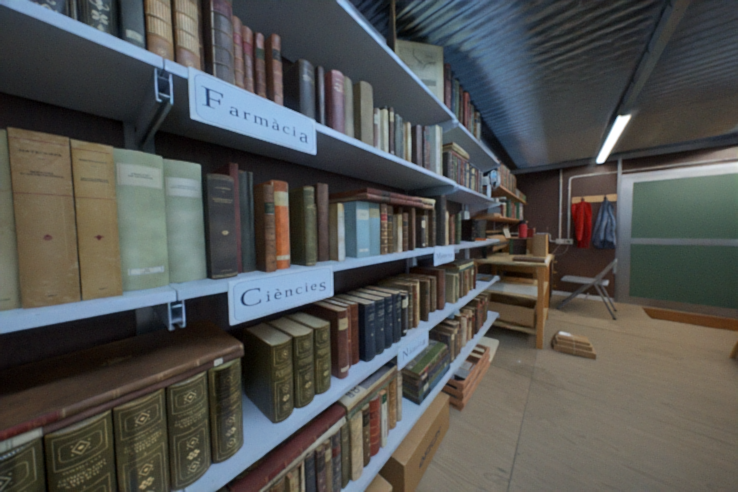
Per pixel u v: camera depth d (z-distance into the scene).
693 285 2.467
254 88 0.419
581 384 1.363
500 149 2.600
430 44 1.099
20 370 0.314
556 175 3.143
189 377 0.342
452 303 1.177
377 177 0.897
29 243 0.231
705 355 1.658
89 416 0.264
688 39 1.127
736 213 2.283
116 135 0.429
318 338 0.510
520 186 3.412
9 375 0.304
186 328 0.446
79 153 0.253
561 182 3.099
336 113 0.541
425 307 0.910
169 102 0.304
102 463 0.270
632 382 1.376
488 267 2.587
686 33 1.087
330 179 0.822
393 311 0.738
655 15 0.996
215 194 0.357
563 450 0.959
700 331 2.038
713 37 1.124
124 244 0.295
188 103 0.366
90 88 0.326
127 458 0.286
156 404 0.307
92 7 0.268
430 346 1.064
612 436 1.021
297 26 0.564
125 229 0.295
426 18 0.990
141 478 0.294
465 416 1.137
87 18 0.266
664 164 2.550
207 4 0.356
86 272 0.258
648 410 1.165
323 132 0.480
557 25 1.028
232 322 0.350
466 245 1.215
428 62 1.032
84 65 0.281
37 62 0.275
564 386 1.347
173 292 0.298
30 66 0.282
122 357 0.345
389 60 0.680
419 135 0.853
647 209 2.647
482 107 1.672
